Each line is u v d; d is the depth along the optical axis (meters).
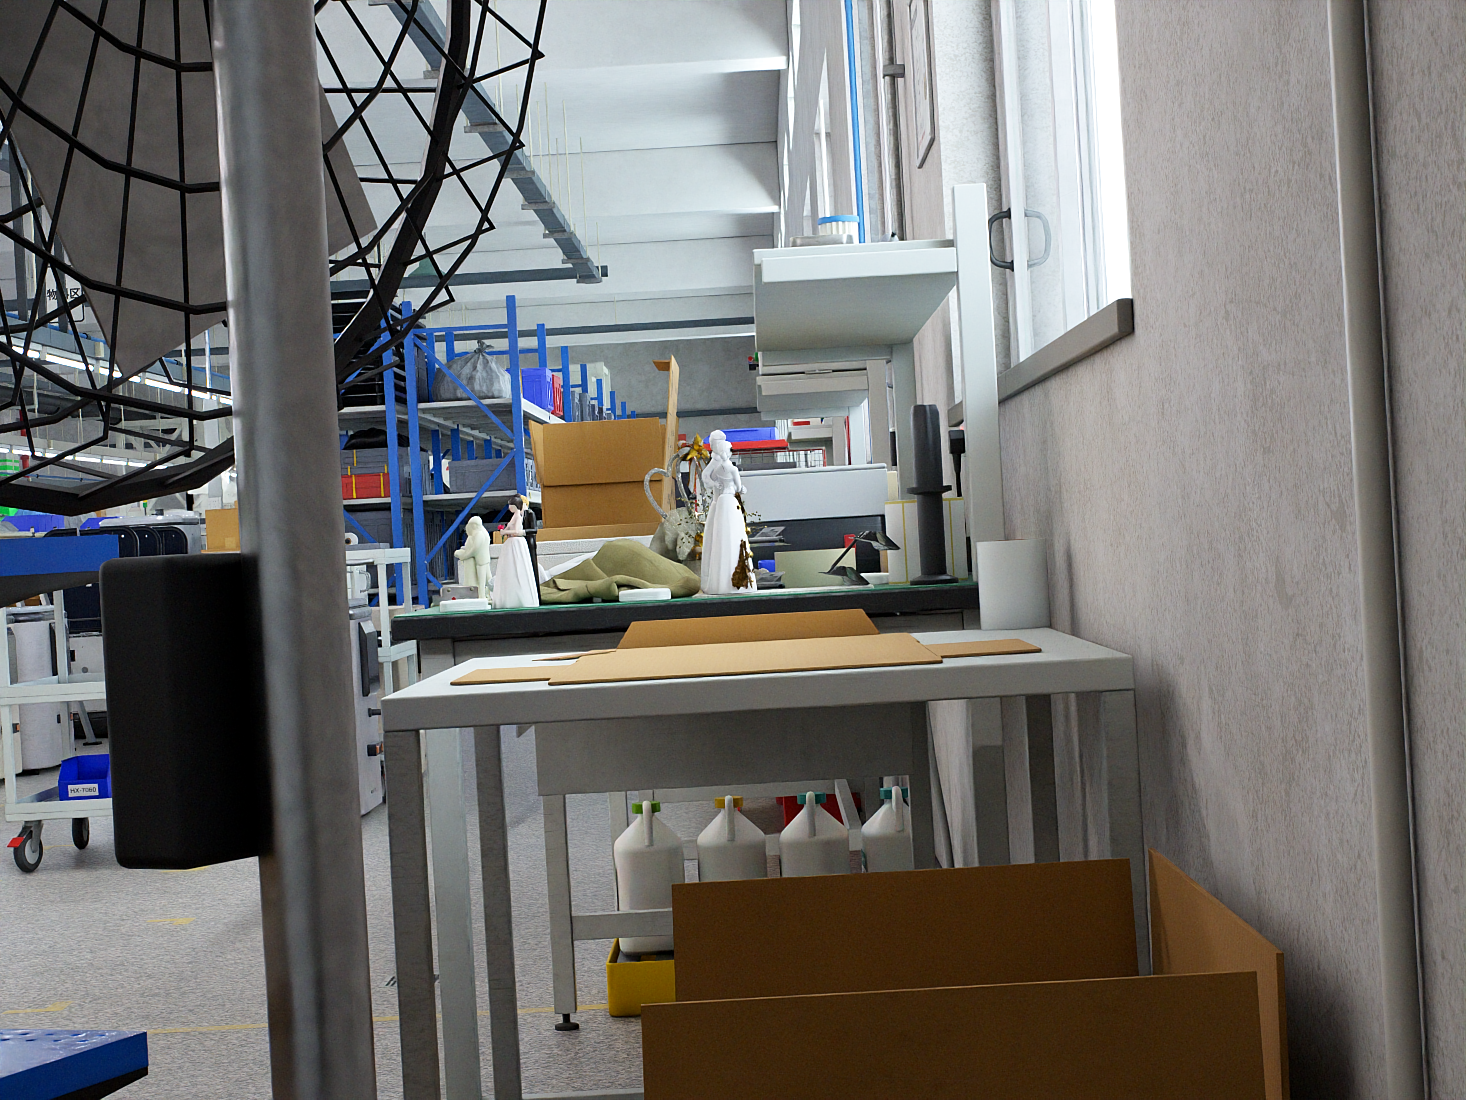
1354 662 1.731
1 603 2.190
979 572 3.306
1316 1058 1.931
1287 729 1.969
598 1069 4.823
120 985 6.109
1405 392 1.555
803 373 6.496
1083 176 4.192
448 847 3.522
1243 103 2.001
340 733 0.929
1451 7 1.408
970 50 5.031
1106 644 2.993
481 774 3.311
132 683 0.923
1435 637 1.517
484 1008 5.529
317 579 0.925
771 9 18.295
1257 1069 1.780
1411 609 1.570
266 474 0.923
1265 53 1.907
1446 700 1.501
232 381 0.932
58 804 8.476
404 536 15.503
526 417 17.196
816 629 3.280
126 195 0.933
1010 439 3.984
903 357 5.234
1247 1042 1.780
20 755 12.373
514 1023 3.313
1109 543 2.917
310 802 0.923
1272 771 2.038
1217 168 2.126
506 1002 3.313
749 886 2.393
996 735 3.517
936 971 2.391
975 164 5.032
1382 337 1.603
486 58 18.309
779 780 4.770
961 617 3.522
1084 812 3.301
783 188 24.280
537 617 3.490
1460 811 1.484
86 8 1.012
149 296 0.936
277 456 0.922
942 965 2.391
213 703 0.928
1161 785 2.629
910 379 5.234
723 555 3.534
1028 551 3.278
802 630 3.280
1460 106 1.401
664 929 5.228
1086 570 3.139
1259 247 1.971
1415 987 1.590
